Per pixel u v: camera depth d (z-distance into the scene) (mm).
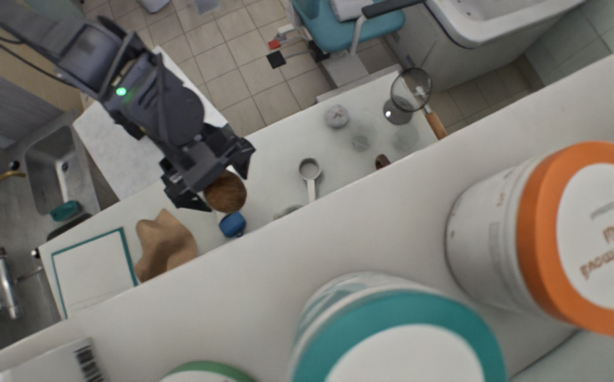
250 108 1647
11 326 990
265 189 687
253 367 210
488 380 110
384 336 113
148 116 263
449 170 232
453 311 115
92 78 270
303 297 218
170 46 1716
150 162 899
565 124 239
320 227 226
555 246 118
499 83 1680
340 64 1550
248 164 420
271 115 1641
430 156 234
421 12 1203
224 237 671
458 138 236
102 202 1296
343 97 720
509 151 235
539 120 240
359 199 229
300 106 1648
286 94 1659
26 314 1065
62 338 211
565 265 117
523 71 1682
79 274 652
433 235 225
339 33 1168
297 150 700
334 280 205
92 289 646
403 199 229
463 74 1425
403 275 220
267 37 1717
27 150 1308
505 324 213
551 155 134
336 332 114
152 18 1754
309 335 131
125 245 664
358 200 229
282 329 215
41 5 1544
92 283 649
